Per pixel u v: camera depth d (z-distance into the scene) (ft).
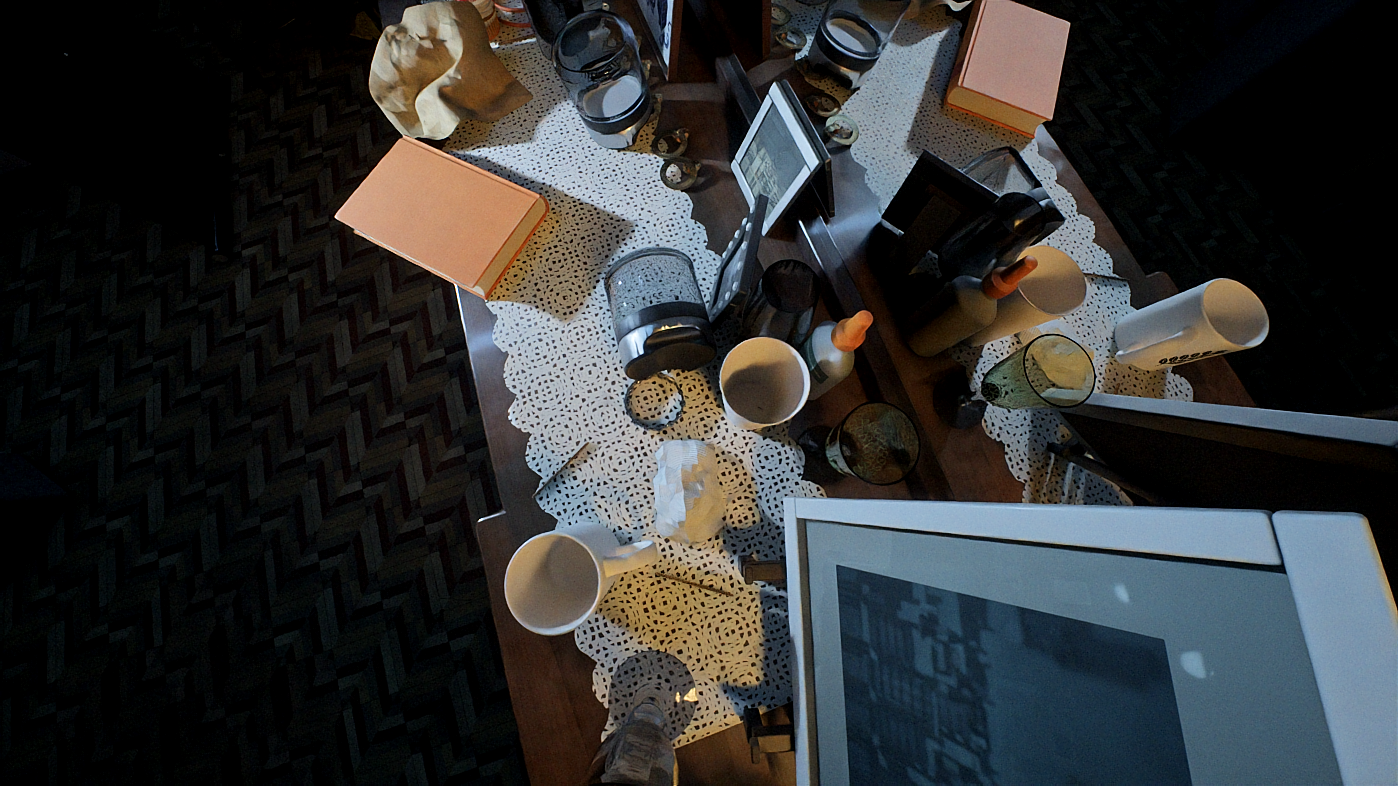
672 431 1.374
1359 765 0.319
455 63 1.539
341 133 5.297
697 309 1.185
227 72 5.544
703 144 1.650
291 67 5.571
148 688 3.733
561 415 1.383
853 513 0.917
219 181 4.963
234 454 4.284
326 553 4.073
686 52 1.770
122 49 4.297
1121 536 0.487
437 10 1.507
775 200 1.439
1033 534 0.580
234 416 4.381
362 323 4.661
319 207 5.020
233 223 4.952
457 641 3.920
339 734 3.697
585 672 1.206
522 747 1.157
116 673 3.755
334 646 3.875
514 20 1.805
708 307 1.419
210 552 4.044
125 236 4.892
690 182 1.585
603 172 1.605
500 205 1.443
